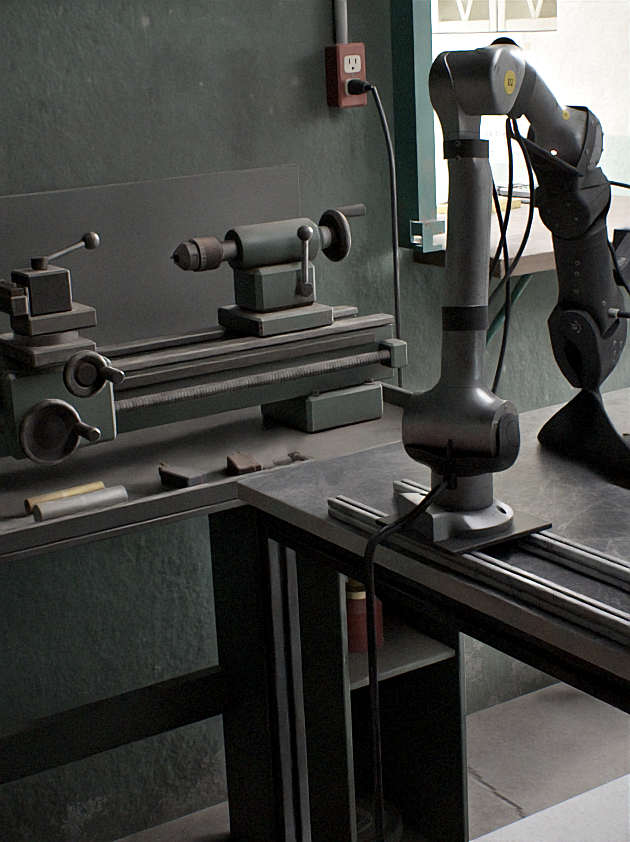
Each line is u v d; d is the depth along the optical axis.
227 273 2.512
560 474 1.810
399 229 2.734
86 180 2.393
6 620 2.470
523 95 1.521
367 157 2.673
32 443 1.926
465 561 1.499
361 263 2.712
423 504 1.535
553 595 1.393
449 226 1.516
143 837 2.677
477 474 1.541
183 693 2.525
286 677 1.899
